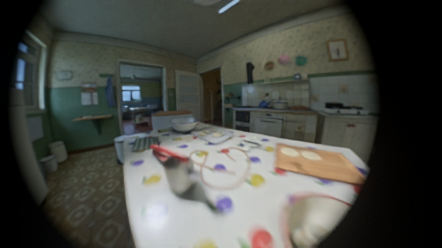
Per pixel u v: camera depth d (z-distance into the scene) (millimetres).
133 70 4096
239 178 248
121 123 1930
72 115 1273
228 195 195
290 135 1059
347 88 711
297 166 228
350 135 524
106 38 1585
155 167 317
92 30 1283
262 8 1145
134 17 1306
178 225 129
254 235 95
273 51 1564
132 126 3629
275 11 1137
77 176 785
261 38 1691
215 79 4307
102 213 480
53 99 1022
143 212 149
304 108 956
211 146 478
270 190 182
